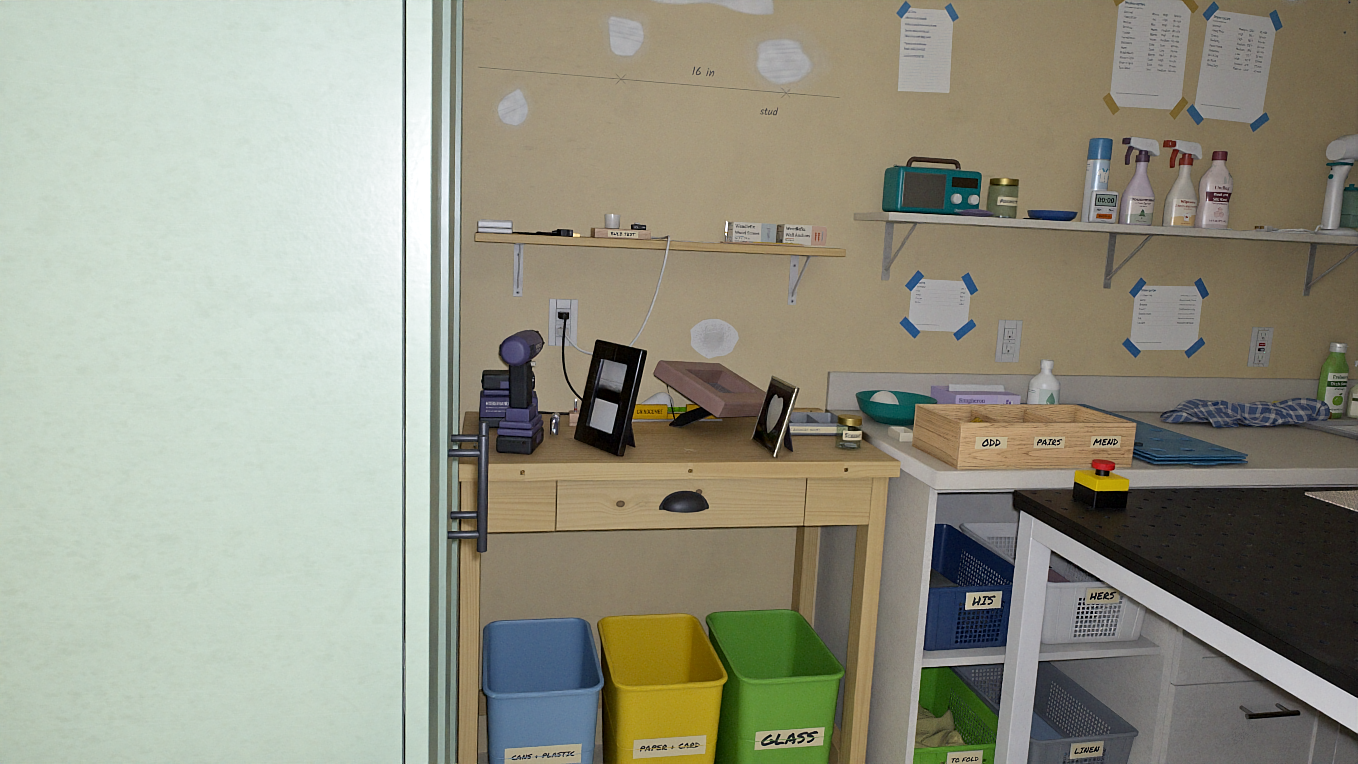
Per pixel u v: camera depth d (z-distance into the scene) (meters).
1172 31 2.456
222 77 0.627
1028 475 1.864
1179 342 2.612
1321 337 2.707
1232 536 1.567
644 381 2.323
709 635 2.315
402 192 0.663
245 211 0.643
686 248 2.118
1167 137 2.505
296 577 0.690
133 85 0.618
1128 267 2.544
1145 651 2.062
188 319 0.647
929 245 2.417
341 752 0.718
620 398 1.877
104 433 0.648
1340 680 1.100
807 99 2.291
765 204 2.312
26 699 0.666
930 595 1.957
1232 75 2.512
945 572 2.386
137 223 0.631
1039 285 2.499
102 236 0.628
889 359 2.446
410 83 0.653
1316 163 2.610
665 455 1.893
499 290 2.216
